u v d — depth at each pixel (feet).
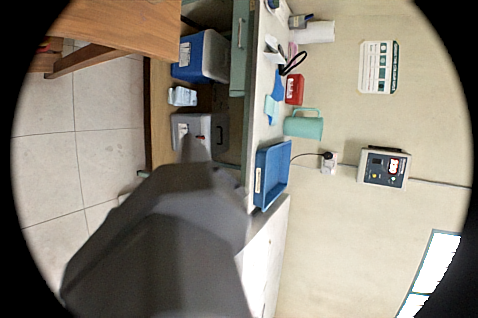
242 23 2.526
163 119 3.832
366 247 4.003
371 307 4.081
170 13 1.306
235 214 0.282
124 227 0.244
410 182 3.463
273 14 2.582
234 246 0.316
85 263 0.261
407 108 3.319
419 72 3.121
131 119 3.812
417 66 3.119
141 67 3.813
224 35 4.808
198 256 0.225
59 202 2.830
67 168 2.900
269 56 2.636
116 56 1.605
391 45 3.259
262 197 2.825
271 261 3.656
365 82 3.582
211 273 0.221
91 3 0.852
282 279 5.092
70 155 2.920
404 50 3.174
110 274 0.212
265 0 2.377
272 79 2.972
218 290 0.208
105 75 3.224
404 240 3.625
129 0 1.032
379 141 3.632
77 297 0.235
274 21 2.756
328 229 4.344
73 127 2.906
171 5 1.298
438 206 3.257
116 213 0.293
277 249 3.929
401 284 3.719
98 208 3.432
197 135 3.679
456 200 3.070
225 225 0.287
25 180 2.348
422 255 3.472
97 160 3.329
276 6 2.482
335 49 3.735
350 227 4.112
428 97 3.118
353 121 3.800
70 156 2.922
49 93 2.512
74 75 2.784
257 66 2.471
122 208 0.288
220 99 5.143
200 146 0.475
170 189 0.247
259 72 2.545
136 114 3.892
